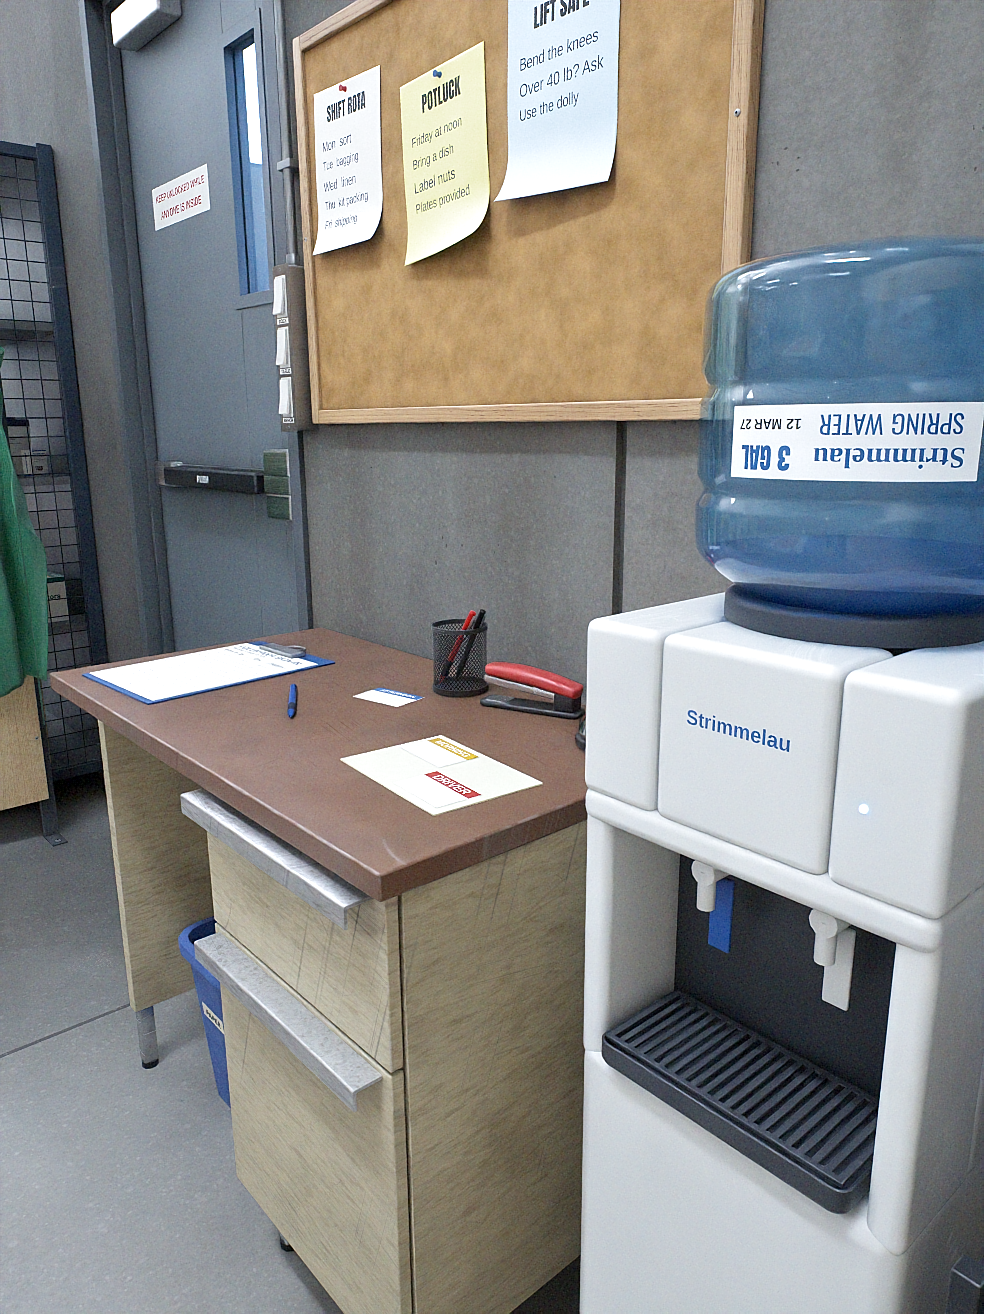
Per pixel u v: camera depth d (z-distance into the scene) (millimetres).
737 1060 835
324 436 1720
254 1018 1126
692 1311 818
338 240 1540
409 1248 953
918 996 612
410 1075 905
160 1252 1303
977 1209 756
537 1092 1040
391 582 1633
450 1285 1000
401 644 1641
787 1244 724
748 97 963
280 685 1400
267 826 963
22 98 2613
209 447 2220
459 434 1430
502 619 1425
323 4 1511
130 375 2389
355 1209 1000
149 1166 1454
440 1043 925
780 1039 830
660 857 864
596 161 1124
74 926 2155
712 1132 749
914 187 876
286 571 2035
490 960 951
